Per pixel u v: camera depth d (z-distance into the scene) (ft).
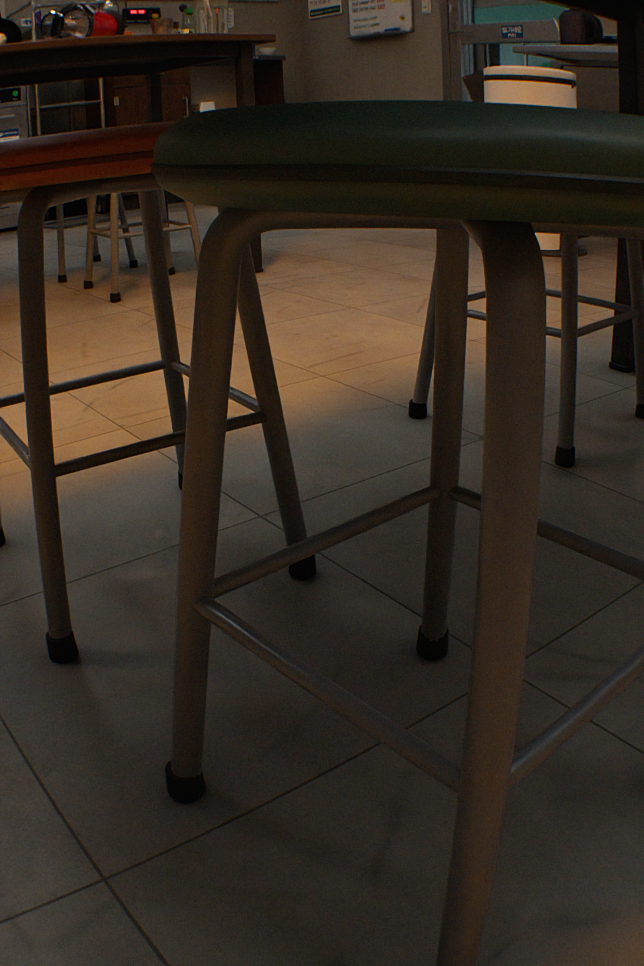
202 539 1.644
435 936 1.559
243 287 2.533
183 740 1.882
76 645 2.536
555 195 0.839
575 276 3.463
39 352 2.235
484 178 0.836
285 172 0.923
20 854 1.786
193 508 1.614
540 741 1.264
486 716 1.118
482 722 1.124
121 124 14.680
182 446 3.509
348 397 4.656
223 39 6.960
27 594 2.880
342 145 0.878
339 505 3.441
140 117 14.847
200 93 16.915
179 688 1.819
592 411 4.366
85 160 1.991
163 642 2.605
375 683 2.383
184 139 1.055
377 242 9.973
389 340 5.730
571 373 3.587
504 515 1.030
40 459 2.318
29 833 1.852
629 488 3.481
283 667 1.506
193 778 1.943
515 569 1.048
